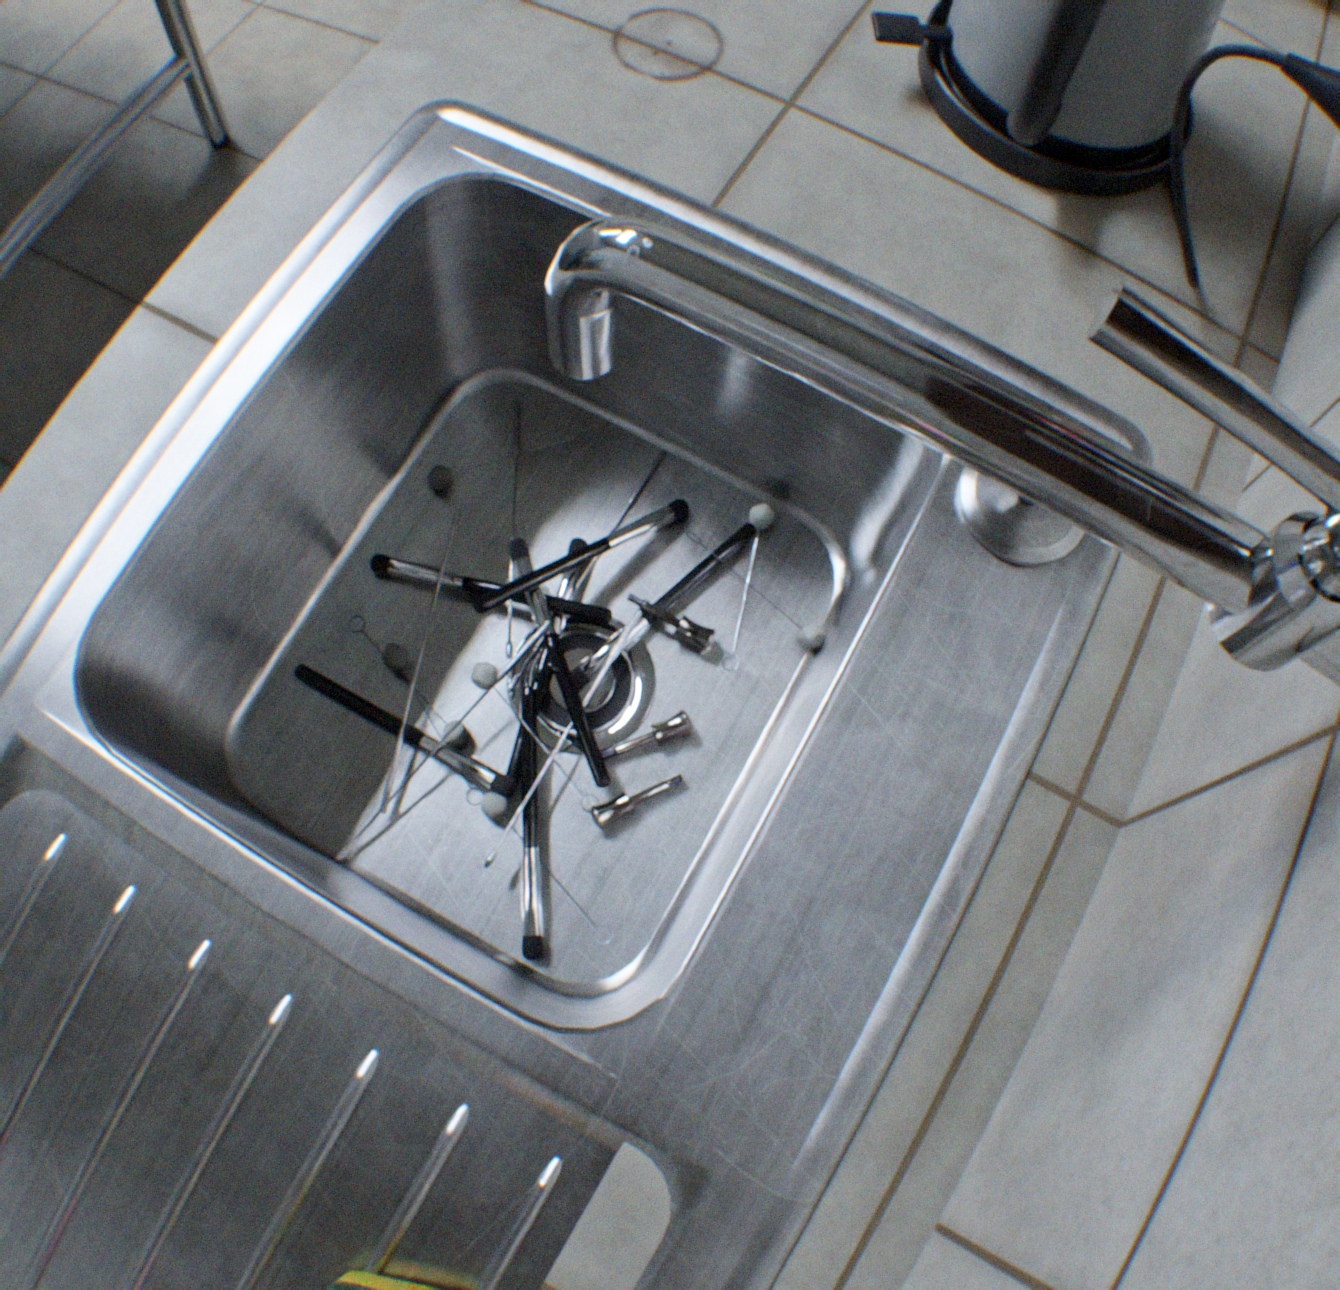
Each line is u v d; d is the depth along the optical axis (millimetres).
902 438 611
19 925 458
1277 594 264
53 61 1636
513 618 706
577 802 675
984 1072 469
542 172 593
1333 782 321
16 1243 413
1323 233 606
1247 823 371
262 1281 423
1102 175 600
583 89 618
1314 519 274
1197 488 565
